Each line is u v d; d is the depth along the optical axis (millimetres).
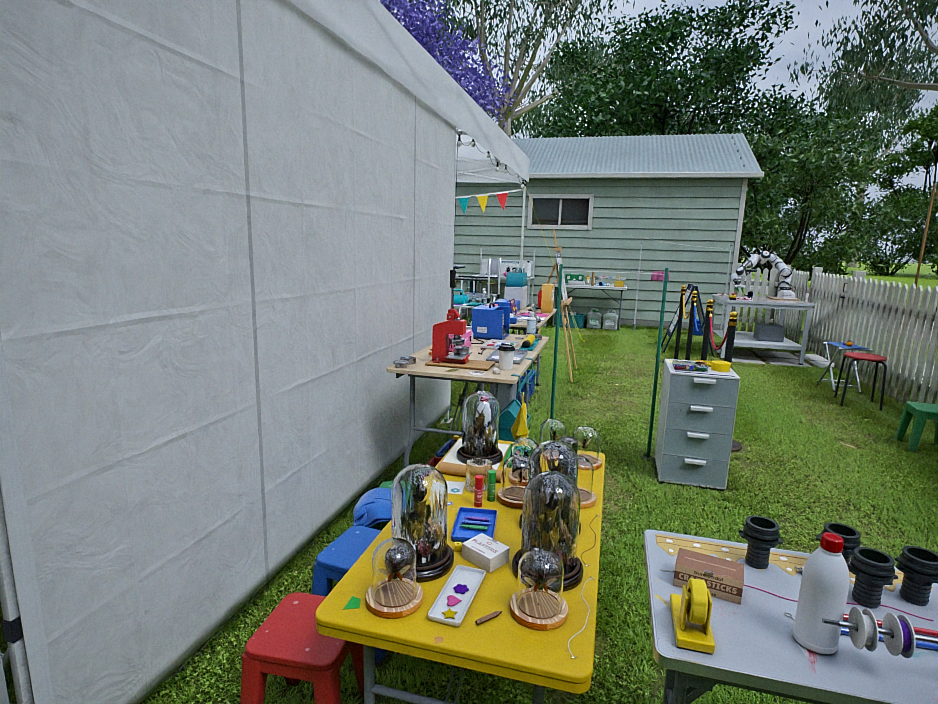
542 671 1040
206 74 1459
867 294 5440
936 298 4287
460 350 2585
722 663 904
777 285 8410
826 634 918
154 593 1425
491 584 1292
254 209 1693
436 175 3323
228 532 1692
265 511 1875
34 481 1097
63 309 1129
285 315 1900
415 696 1220
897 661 919
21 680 1116
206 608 1620
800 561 1210
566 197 8964
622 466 3235
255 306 1736
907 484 3079
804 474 3210
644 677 1661
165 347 1396
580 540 1498
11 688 1561
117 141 1219
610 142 9961
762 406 4627
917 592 1066
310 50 1921
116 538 1299
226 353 1620
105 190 1200
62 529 1163
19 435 1062
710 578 1073
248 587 1815
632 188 8689
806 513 2727
